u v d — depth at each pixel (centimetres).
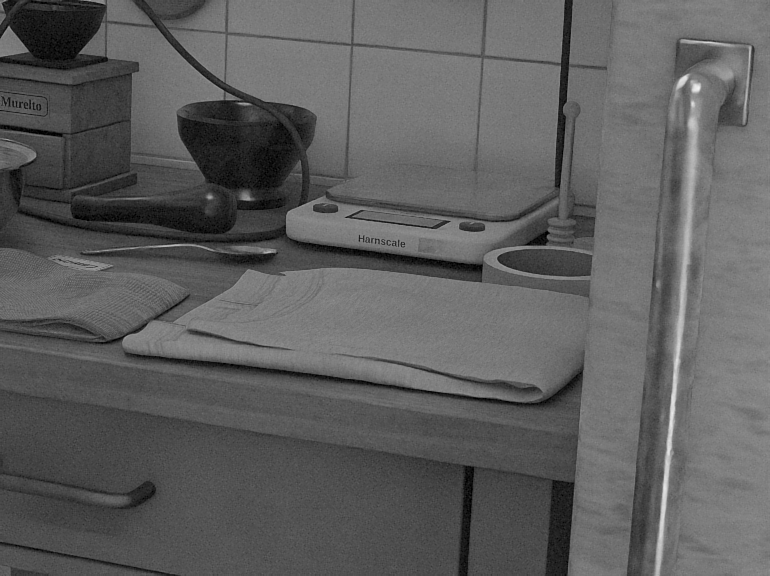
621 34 75.5
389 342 109.3
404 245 131.3
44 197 146.1
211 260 130.2
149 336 109.6
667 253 71.4
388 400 102.1
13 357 108.5
